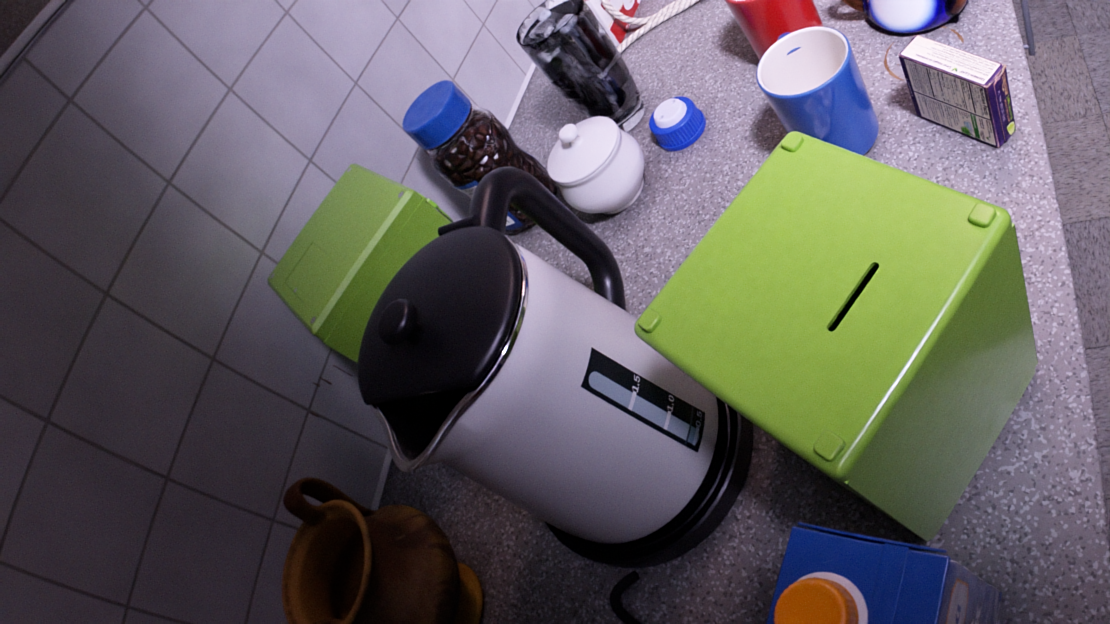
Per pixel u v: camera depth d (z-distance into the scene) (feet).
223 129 1.459
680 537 1.329
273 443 1.438
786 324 0.937
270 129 1.607
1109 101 5.378
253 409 1.407
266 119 1.597
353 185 1.602
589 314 1.180
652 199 2.088
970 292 0.899
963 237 0.928
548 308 1.074
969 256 0.907
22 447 0.815
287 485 1.442
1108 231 4.695
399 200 1.465
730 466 1.397
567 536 1.412
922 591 0.655
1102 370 4.120
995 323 1.034
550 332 1.058
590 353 1.127
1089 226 4.774
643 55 2.602
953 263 0.909
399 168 2.071
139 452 1.078
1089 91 5.510
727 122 2.188
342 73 1.882
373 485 1.713
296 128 1.695
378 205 1.490
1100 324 4.310
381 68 2.043
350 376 1.736
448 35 2.376
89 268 1.054
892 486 0.934
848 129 1.802
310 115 1.749
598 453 1.136
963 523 1.240
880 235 0.976
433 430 1.162
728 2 2.059
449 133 1.872
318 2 1.807
